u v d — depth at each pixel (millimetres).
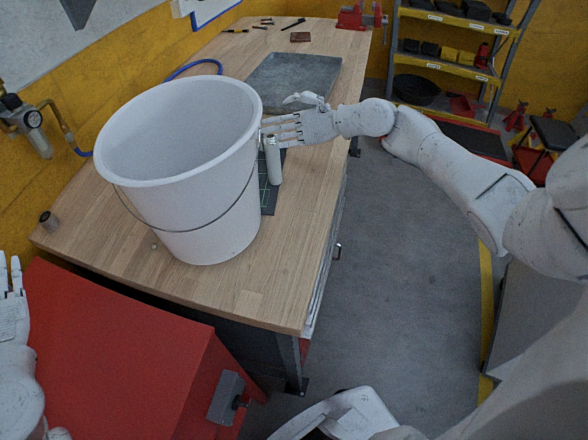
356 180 1993
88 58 757
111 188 771
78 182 800
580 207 133
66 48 674
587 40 1806
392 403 1175
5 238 619
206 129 634
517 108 2198
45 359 490
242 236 594
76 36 692
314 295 666
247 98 514
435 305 1445
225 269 608
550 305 809
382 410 853
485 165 400
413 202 1860
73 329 532
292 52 1216
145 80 1048
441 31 2106
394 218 1793
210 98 578
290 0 2273
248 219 580
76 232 684
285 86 1022
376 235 1728
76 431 413
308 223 666
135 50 944
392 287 1528
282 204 702
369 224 1776
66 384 461
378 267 1604
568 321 77
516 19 1824
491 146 2013
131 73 964
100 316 553
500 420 78
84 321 545
